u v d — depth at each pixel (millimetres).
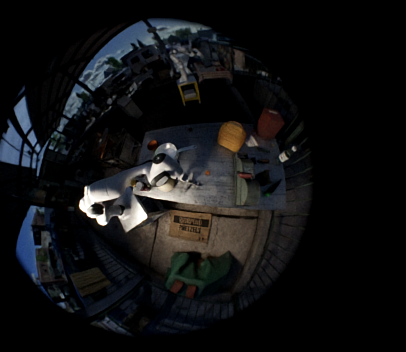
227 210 1014
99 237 1984
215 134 619
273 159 332
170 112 1951
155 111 2233
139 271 1204
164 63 2450
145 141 973
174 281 625
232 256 758
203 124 689
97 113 5388
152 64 2541
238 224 875
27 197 898
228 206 477
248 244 693
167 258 1213
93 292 459
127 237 1692
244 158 423
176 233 1249
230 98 1231
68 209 1757
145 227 1559
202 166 628
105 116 4566
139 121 2448
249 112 901
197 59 1139
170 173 457
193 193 618
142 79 2466
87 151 1879
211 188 563
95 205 383
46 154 2834
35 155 6289
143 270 1212
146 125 2232
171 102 2040
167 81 2531
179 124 1736
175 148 728
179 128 801
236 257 718
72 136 9304
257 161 404
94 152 1572
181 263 782
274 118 204
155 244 1383
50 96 2335
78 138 8127
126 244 1661
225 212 1021
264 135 369
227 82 1176
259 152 409
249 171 365
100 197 359
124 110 2189
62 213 2464
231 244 836
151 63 2525
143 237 1524
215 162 584
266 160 356
